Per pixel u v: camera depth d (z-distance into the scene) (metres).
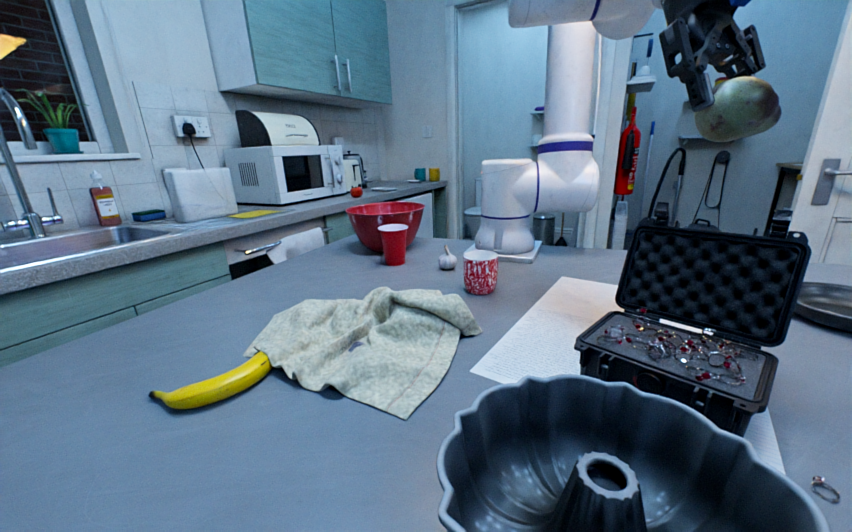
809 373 0.529
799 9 2.830
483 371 0.567
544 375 0.550
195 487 0.388
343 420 0.476
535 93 3.895
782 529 0.257
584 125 1.026
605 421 0.380
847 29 1.147
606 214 2.348
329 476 0.394
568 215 4.105
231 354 0.649
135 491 0.386
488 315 0.756
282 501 0.368
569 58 0.984
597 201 2.336
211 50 1.676
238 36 1.573
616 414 0.379
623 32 0.622
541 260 1.102
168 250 1.061
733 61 0.443
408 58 2.670
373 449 0.427
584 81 0.996
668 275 0.552
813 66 2.884
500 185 1.074
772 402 0.474
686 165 3.458
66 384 0.581
